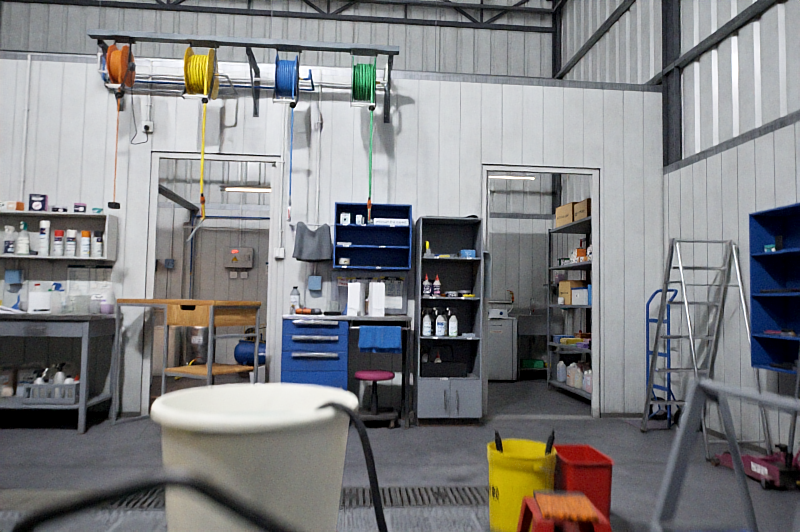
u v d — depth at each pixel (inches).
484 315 203.71
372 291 183.04
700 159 188.78
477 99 207.01
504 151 206.82
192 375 163.89
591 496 96.47
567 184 315.33
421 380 183.65
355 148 202.22
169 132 196.98
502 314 313.39
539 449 104.54
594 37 276.32
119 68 173.51
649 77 229.18
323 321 179.14
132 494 35.82
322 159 201.00
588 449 107.79
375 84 182.40
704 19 193.58
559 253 315.42
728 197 174.30
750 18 170.23
